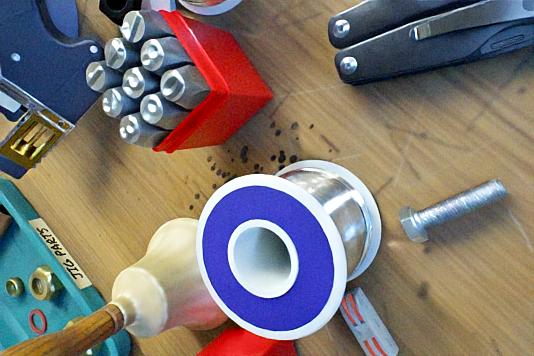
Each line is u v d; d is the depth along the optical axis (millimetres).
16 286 383
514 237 192
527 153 186
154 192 300
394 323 225
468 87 193
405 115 208
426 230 206
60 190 352
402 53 188
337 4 217
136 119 190
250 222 178
